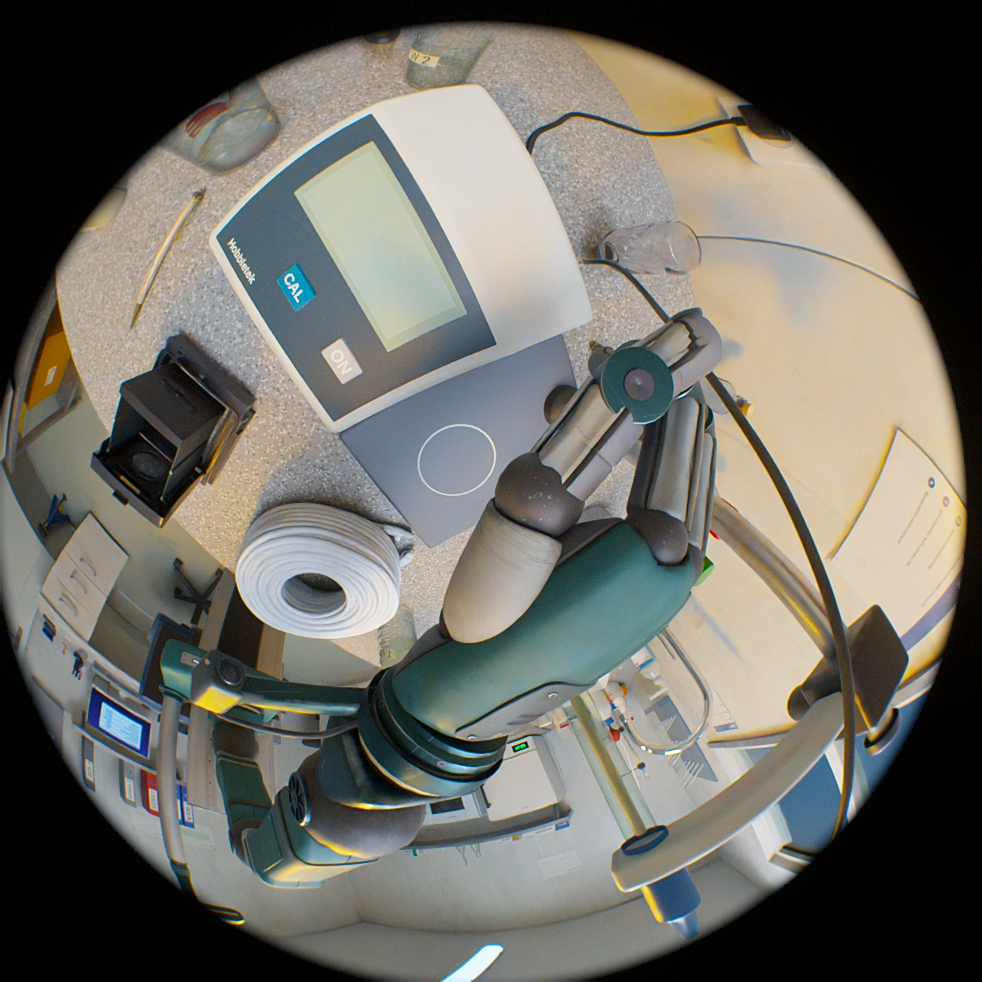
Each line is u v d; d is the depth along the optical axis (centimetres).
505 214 10.3
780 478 5.4
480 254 11.5
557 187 13.6
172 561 107.0
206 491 20.0
